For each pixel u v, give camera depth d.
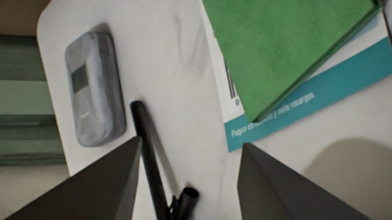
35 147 2.116
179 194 0.630
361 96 0.492
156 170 0.625
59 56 0.773
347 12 0.483
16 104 2.103
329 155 0.512
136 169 0.160
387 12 0.478
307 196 0.142
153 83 0.657
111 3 0.704
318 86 0.517
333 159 0.509
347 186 0.501
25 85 2.146
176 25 0.633
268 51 0.535
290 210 0.136
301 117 0.527
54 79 0.780
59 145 2.157
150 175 0.622
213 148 0.599
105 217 0.128
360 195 0.493
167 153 0.642
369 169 0.487
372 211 0.486
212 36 0.598
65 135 0.764
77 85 0.698
